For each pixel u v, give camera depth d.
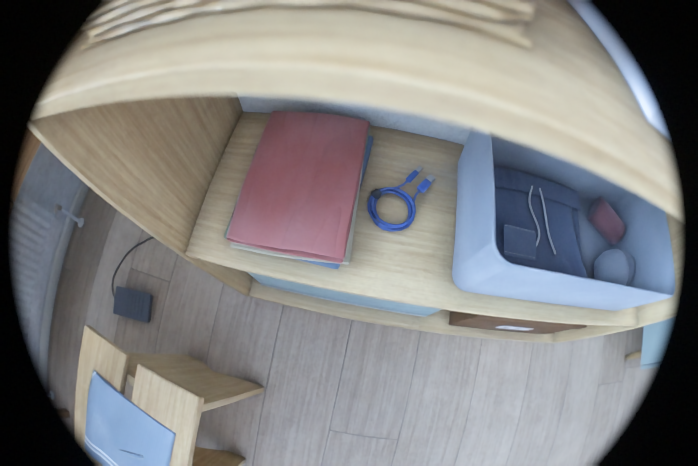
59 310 0.798
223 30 0.099
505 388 0.753
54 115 0.144
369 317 0.763
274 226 0.404
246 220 0.407
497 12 0.087
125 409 0.330
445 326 0.753
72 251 0.889
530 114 0.083
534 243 0.417
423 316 0.759
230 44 0.094
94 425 0.304
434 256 0.442
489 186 0.309
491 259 0.289
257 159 0.439
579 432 0.662
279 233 0.400
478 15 0.089
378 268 0.436
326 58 0.089
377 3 0.096
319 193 0.420
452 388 0.762
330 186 0.424
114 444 0.302
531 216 0.443
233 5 0.100
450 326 0.753
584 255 0.437
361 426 0.729
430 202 0.472
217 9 0.101
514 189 0.457
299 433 0.719
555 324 0.553
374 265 0.437
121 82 0.095
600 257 0.405
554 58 0.099
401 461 0.686
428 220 0.461
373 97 0.096
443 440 0.706
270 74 0.093
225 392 0.554
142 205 0.317
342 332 0.822
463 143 0.513
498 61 0.092
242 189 0.423
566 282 0.283
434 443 0.704
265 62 0.089
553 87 0.090
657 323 0.590
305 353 0.801
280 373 0.780
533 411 0.717
